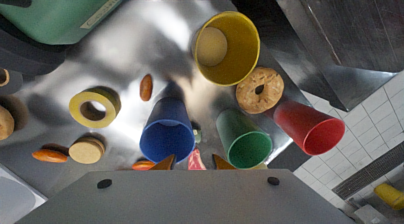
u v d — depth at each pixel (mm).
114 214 57
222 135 256
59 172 295
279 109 309
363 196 2501
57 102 240
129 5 203
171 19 218
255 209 61
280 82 265
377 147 1977
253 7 294
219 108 296
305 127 243
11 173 276
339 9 203
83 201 64
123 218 55
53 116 248
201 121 302
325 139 274
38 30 149
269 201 65
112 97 246
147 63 237
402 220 2458
